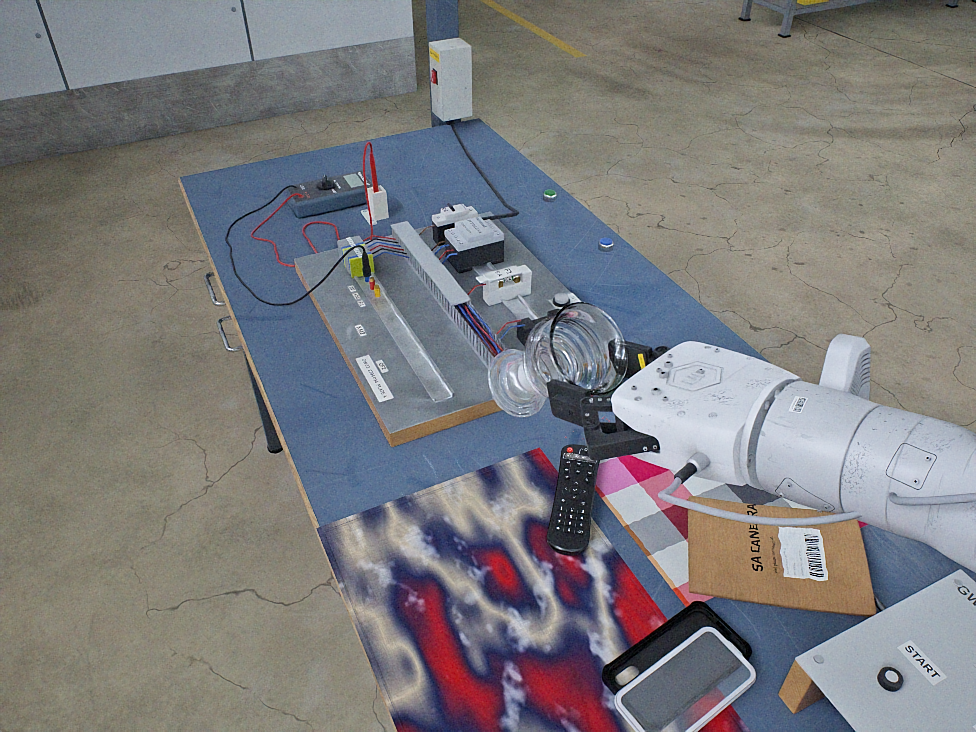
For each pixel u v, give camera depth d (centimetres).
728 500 103.0
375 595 92.0
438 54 180.5
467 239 135.8
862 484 43.5
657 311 135.5
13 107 357.2
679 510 101.7
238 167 178.2
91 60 360.5
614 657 86.0
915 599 83.0
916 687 75.5
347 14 399.3
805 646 87.1
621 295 139.2
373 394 114.7
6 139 363.5
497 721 80.5
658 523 100.1
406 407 112.6
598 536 98.5
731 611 90.5
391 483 105.5
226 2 371.4
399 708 81.6
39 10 340.3
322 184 160.5
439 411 111.9
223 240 153.7
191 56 378.4
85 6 347.1
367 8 402.0
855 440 44.1
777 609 90.7
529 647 86.9
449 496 103.6
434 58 183.4
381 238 148.4
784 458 46.6
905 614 81.7
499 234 138.2
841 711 73.8
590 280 142.8
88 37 354.6
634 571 94.7
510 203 165.0
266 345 128.4
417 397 114.2
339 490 104.6
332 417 115.3
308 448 110.5
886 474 42.5
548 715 81.0
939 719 73.1
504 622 89.3
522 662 85.5
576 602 91.3
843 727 80.1
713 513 46.0
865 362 50.7
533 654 86.2
